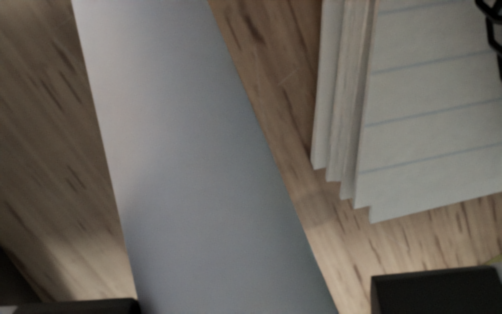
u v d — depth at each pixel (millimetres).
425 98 138
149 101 80
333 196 169
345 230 178
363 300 198
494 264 67
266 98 146
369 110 136
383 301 64
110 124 83
